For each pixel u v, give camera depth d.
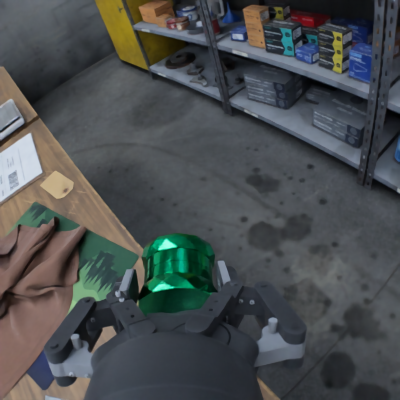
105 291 0.413
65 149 2.366
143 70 2.897
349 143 1.503
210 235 1.526
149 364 0.100
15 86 1.077
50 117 2.818
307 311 1.175
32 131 0.775
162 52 2.704
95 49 3.301
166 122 2.222
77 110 2.737
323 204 1.467
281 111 1.794
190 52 2.570
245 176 1.708
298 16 1.495
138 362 0.102
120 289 0.209
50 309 0.413
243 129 1.961
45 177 0.621
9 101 0.928
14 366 0.366
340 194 1.476
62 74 3.221
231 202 1.620
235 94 2.020
